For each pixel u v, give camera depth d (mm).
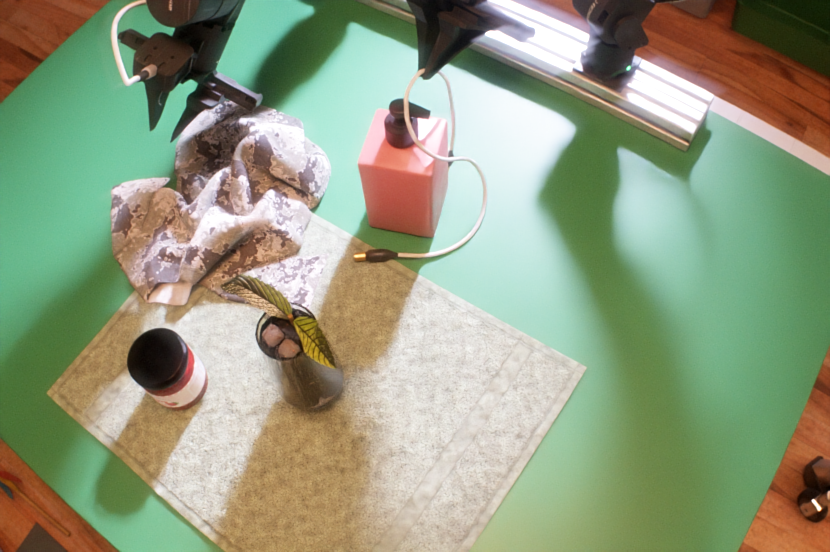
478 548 700
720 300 807
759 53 1911
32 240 882
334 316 813
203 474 739
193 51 659
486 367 780
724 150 900
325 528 711
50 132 963
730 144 904
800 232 843
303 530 710
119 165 927
